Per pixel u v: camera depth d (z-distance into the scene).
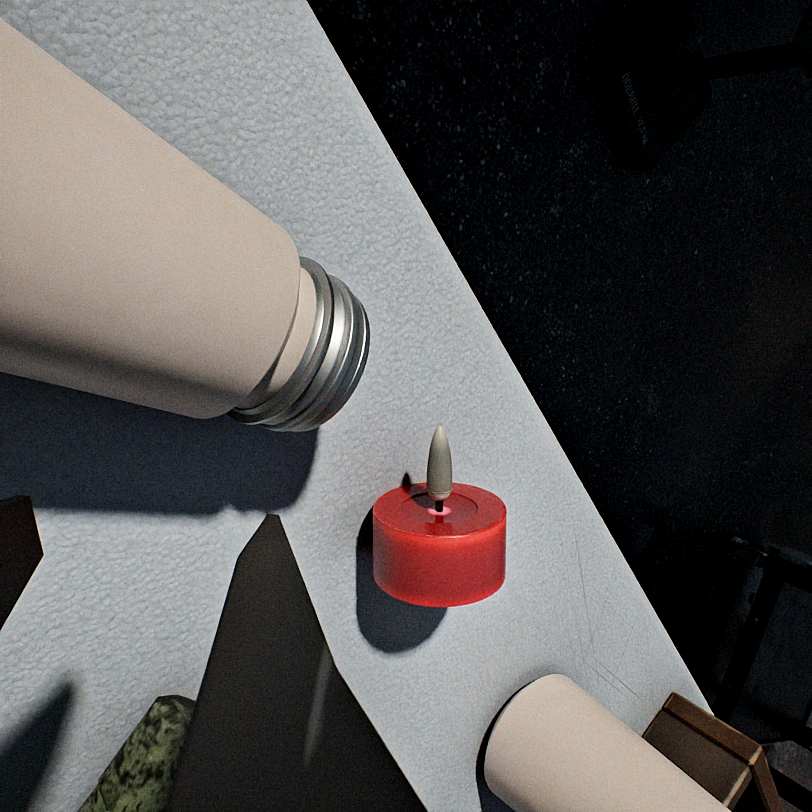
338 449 0.201
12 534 0.085
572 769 0.248
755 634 1.865
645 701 0.357
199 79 0.153
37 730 0.168
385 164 0.187
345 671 0.224
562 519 0.275
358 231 0.187
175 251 0.111
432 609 0.242
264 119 0.164
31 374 0.116
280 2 0.160
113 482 0.164
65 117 0.099
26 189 0.094
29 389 0.148
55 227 0.097
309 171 0.174
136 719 0.183
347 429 0.201
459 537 0.184
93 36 0.139
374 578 0.204
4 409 0.146
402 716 0.247
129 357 0.115
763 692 1.983
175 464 0.172
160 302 0.112
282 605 0.062
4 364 0.111
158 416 0.166
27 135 0.093
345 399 0.151
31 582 0.158
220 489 0.181
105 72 0.142
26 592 0.158
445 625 0.248
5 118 0.091
